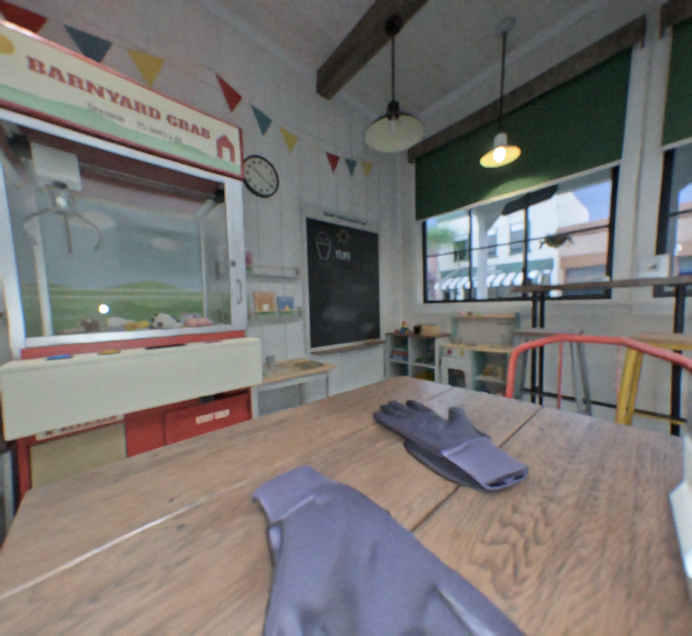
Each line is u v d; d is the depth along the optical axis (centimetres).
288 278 230.5
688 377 175.7
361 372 293.1
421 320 313.7
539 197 252.0
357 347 274.9
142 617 18.0
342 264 269.2
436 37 217.2
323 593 17.3
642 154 183.9
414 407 48.4
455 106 270.1
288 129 227.6
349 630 15.2
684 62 169.1
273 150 219.4
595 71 195.9
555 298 225.7
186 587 19.5
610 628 17.0
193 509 26.7
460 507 26.0
